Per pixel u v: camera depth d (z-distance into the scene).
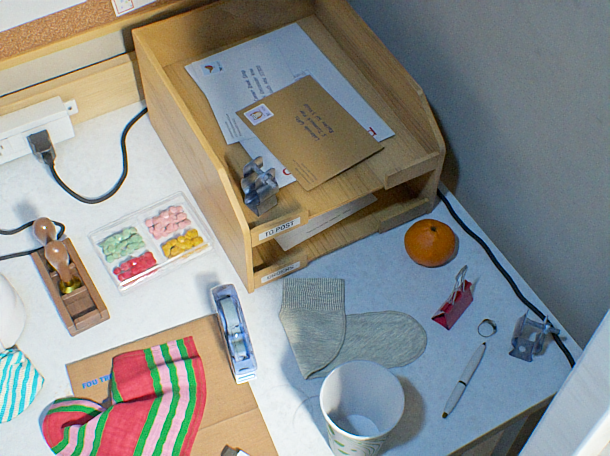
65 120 1.068
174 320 0.950
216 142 0.979
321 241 1.005
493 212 1.031
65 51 1.066
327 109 1.002
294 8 1.090
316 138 0.975
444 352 0.930
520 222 0.984
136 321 0.949
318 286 0.976
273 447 0.859
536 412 1.143
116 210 1.041
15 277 0.981
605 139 0.789
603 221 0.842
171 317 0.952
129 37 1.102
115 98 1.125
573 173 0.855
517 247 1.013
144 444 0.843
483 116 0.964
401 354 0.925
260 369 0.915
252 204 0.925
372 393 0.838
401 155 0.971
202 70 1.040
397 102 0.995
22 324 0.928
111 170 1.079
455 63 0.972
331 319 0.947
